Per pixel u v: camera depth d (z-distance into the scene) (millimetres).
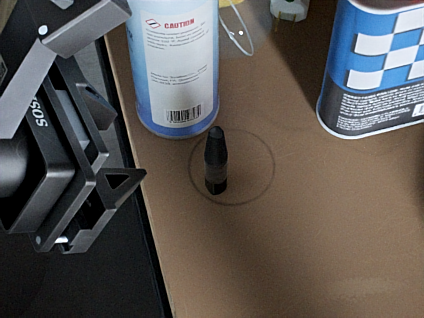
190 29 641
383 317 699
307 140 765
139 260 1619
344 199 741
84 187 550
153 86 703
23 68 496
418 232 729
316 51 803
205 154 694
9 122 536
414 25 644
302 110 777
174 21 628
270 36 809
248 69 795
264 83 789
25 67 496
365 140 765
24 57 489
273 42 807
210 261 718
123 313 1577
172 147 762
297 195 743
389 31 642
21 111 531
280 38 809
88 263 1617
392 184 747
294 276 713
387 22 632
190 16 628
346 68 687
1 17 1073
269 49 804
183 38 647
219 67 796
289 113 776
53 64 604
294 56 800
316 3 825
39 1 477
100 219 583
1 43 508
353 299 705
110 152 1549
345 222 733
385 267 716
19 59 493
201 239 726
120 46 805
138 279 1604
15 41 495
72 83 597
